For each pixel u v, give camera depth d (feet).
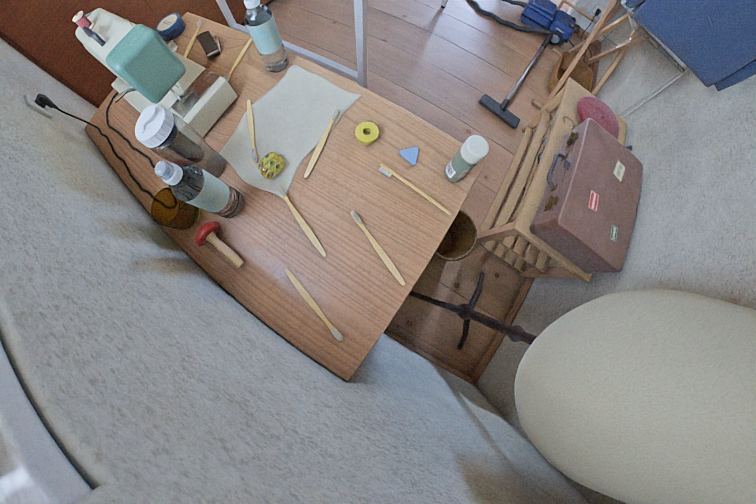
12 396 0.201
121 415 0.386
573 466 0.544
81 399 0.333
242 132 1.831
